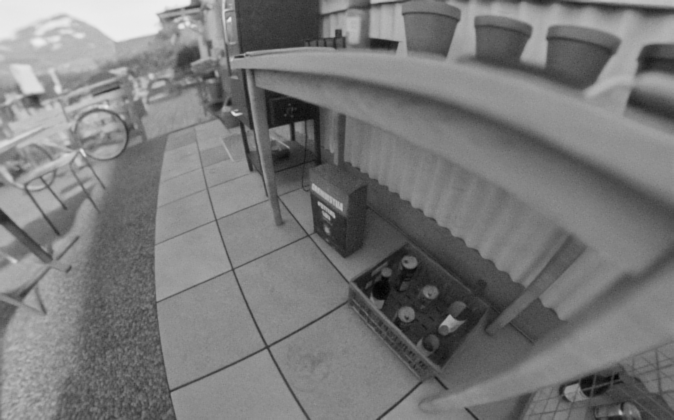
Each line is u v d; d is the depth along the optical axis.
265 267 0.940
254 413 0.488
